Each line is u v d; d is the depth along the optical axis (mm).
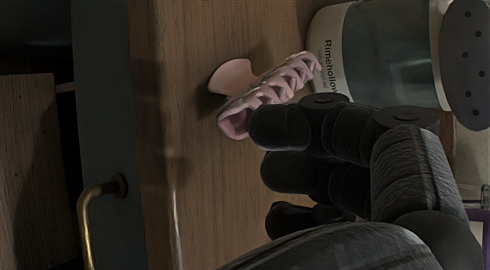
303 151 125
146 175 243
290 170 132
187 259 241
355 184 120
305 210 139
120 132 316
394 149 85
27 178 768
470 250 56
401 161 79
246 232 286
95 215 353
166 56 229
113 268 344
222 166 267
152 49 229
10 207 739
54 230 811
